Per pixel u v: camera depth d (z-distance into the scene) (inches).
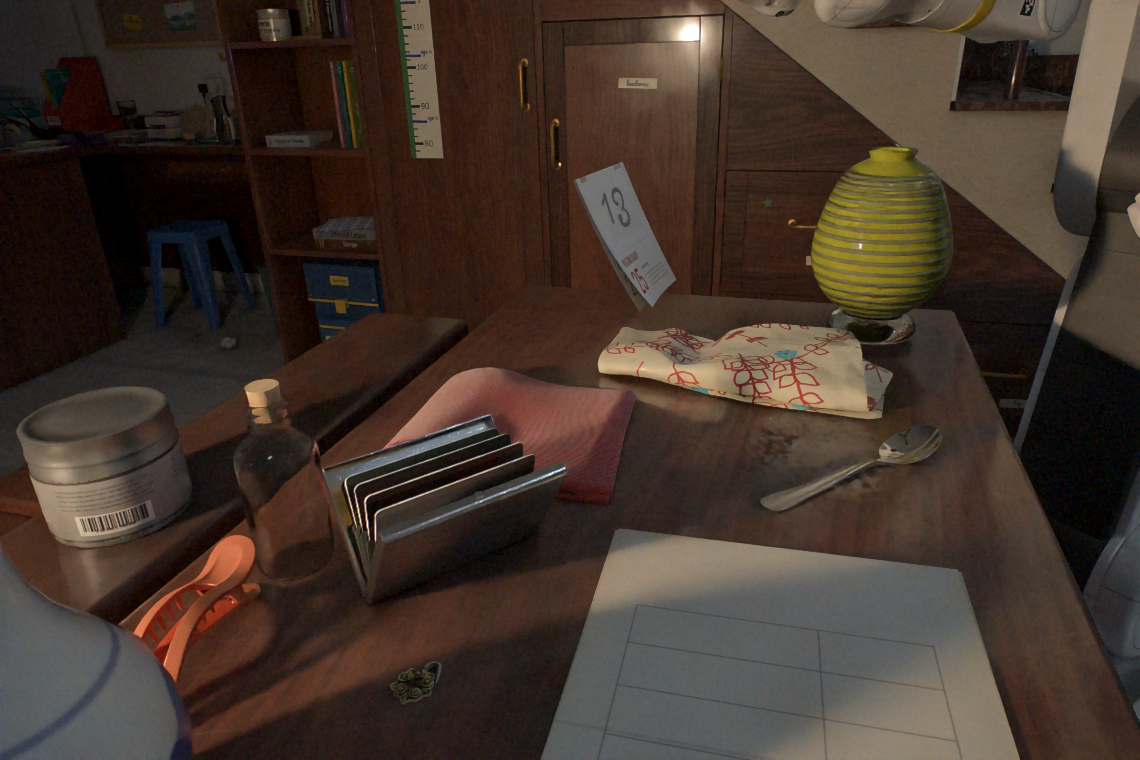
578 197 82.84
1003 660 12.83
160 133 117.80
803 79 71.84
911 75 69.14
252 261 141.49
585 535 16.44
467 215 87.51
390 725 11.97
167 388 104.15
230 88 129.84
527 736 11.70
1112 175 29.37
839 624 13.64
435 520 13.26
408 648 13.50
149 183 141.53
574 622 13.98
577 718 11.91
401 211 89.80
